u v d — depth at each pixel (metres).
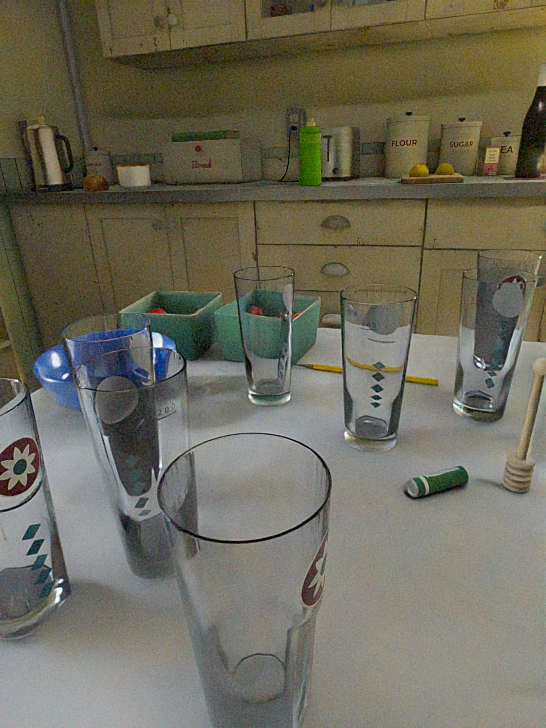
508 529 0.335
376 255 1.601
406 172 1.832
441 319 1.627
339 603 0.285
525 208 1.414
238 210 1.686
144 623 0.278
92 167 2.235
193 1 1.726
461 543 0.325
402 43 1.841
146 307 0.699
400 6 1.541
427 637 0.263
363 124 1.993
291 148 2.119
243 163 1.946
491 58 1.775
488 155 1.712
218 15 1.719
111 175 2.293
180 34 1.776
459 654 0.254
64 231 1.946
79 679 0.249
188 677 0.248
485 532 0.333
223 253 1.778
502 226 1.451
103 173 2.255
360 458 0.420
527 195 1.373
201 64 2.094
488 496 0.368
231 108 2.129
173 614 0.283
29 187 2.092
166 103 2.208
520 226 1.437
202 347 0.648
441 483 0.368
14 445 0.232
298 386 0.557
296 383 0.564
